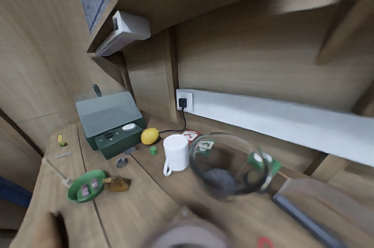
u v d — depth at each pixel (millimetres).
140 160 330
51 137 462
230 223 180
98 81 684
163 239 111
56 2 417
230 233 166
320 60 161
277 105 242
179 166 283
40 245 125
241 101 296
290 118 234
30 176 509
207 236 113
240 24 252
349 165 210
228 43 290
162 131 477
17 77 398
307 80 214
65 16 455
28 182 506
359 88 164
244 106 296
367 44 142
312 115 204
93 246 145
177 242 110
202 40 334
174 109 526
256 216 186
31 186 519
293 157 296
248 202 210
